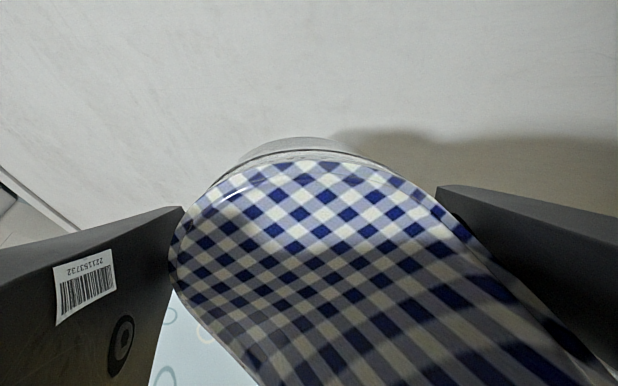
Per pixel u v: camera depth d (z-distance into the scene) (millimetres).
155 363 314
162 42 239
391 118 219
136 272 68
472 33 155
